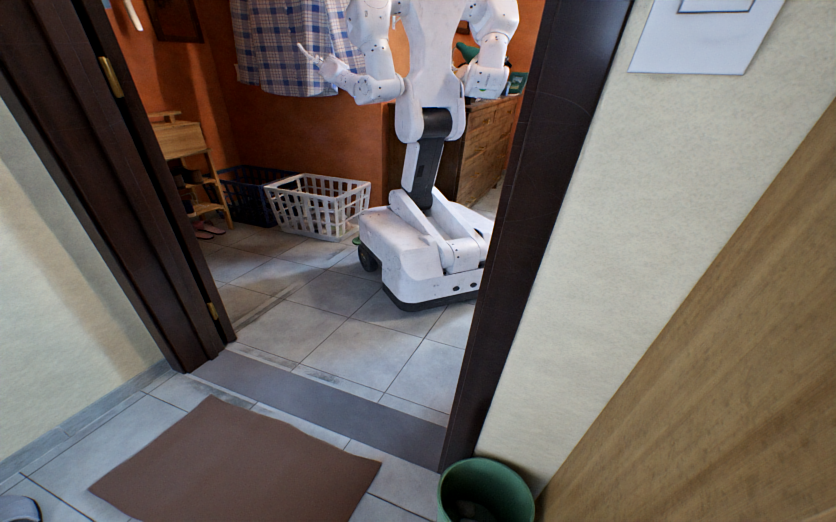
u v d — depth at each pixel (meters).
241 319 1.536
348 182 2.284
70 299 0.939
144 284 1.014
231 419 1.101
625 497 0.383
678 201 0.373
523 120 0.384
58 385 0.982
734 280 0.327
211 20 2.018
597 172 0.386
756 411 0.239
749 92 0.305
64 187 0.815
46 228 0.847
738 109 0.314
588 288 0.472
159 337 1.140
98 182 0.836
